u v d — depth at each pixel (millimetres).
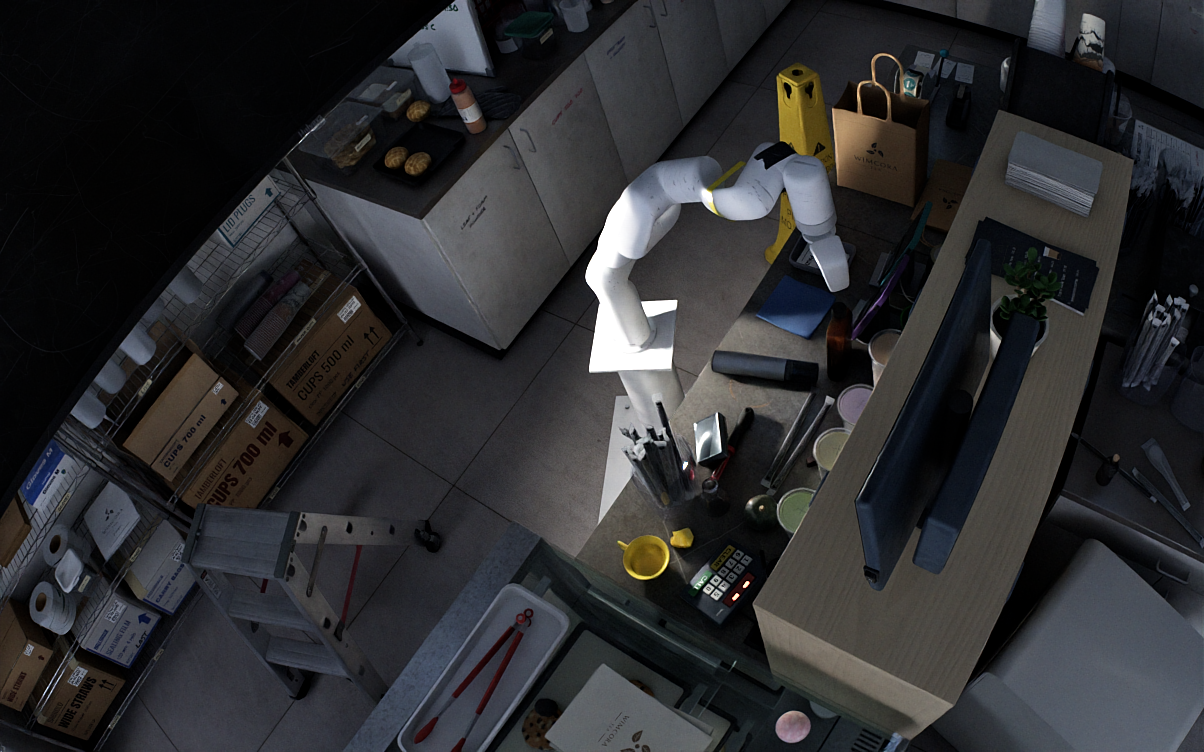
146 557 2638
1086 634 1222
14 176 420
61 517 2571
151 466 2466
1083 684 1170
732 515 1574
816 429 1623
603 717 1030
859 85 1652
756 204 1231
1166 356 1257
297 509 3038
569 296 3244
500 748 1252
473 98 2441
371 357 3132
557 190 2930
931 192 1858
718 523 1573
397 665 2548
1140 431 1375
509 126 2586
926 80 1972
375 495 2969
